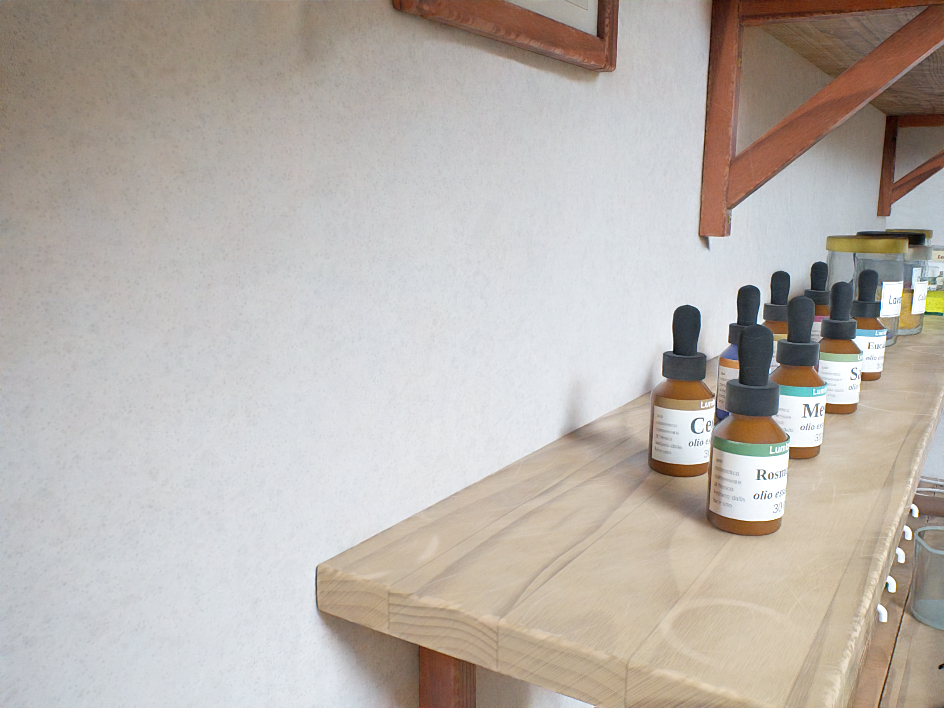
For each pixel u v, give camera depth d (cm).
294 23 29.7
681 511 39.6
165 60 25.4
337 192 32.5
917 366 74.7
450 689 39.9
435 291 38.8
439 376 39.8
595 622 29.2
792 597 31.1
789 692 25.1
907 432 53.4
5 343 22.2
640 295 61.0
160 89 25.4
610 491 42.1
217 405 28.5
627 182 56.8
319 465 33.3
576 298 51.8
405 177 36.0
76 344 23.9
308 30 30.3
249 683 31.2
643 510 39.6
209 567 29.0
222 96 27.4
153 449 26.5
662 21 59.1
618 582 32.2
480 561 33.9
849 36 83.3
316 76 30.9
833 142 118.3
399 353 37.0
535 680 28.7
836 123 64.2
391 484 37.5
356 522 35.6
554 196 47.9
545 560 34.1
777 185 92.9
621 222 56.6
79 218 23.6
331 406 33.5
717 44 67.7
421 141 36.7
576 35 44.8
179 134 26.1
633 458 47.5
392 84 34.6
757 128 83.4
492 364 44.0
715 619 29.5
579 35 45.1
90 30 23.3
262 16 28.4
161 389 26.5
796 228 103.5
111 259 24.6
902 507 40.7
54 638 24.3
